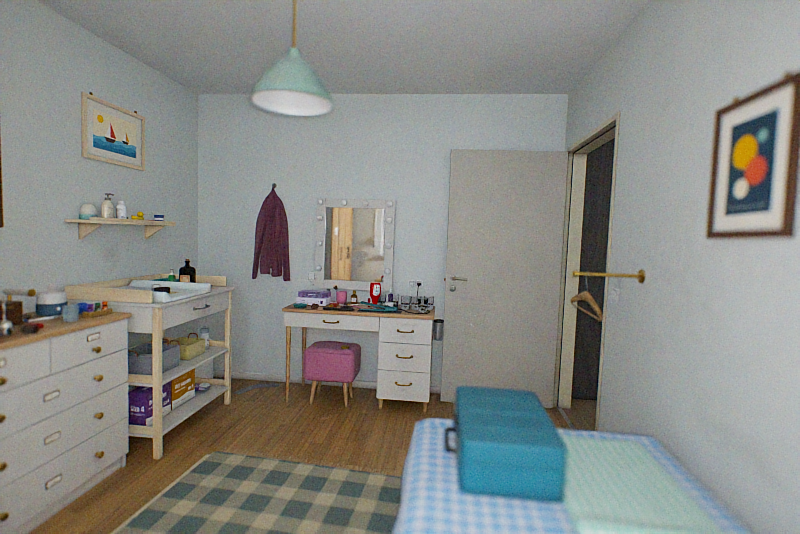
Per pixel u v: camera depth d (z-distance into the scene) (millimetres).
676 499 1212
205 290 2698
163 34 2452
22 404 1663
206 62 2844
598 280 3362
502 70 2803
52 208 2261
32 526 1761
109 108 2599
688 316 1531
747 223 1239
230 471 2232
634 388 1927
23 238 2112
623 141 2162
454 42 2424
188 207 3460
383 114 3367
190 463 2304
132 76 2790
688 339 1525
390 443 2602
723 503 1306
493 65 2727
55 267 2293
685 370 1536
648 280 1839
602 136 2571
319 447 2524
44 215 2218
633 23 2102
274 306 3572
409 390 3021
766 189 1171
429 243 3392
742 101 1270
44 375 1751
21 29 2059
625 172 2122
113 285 2654
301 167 3469
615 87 2296
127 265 2817
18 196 2079
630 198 2052
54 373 1803
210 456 2372
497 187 3138
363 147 3402
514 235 3152
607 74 2422
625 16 2081
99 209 2569
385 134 3376
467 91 3230
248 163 3517
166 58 2800
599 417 2325
